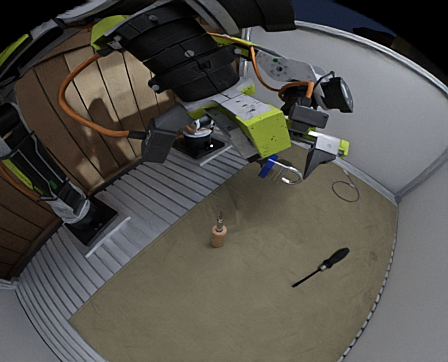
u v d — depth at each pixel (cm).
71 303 32.8
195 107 10.5
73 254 39.7
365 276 35.8
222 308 34.1
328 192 49.9
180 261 39.4
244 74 47.7
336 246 40.7
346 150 20.1
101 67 37.9
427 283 17.7
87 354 26.0
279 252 40.3
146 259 39.6
